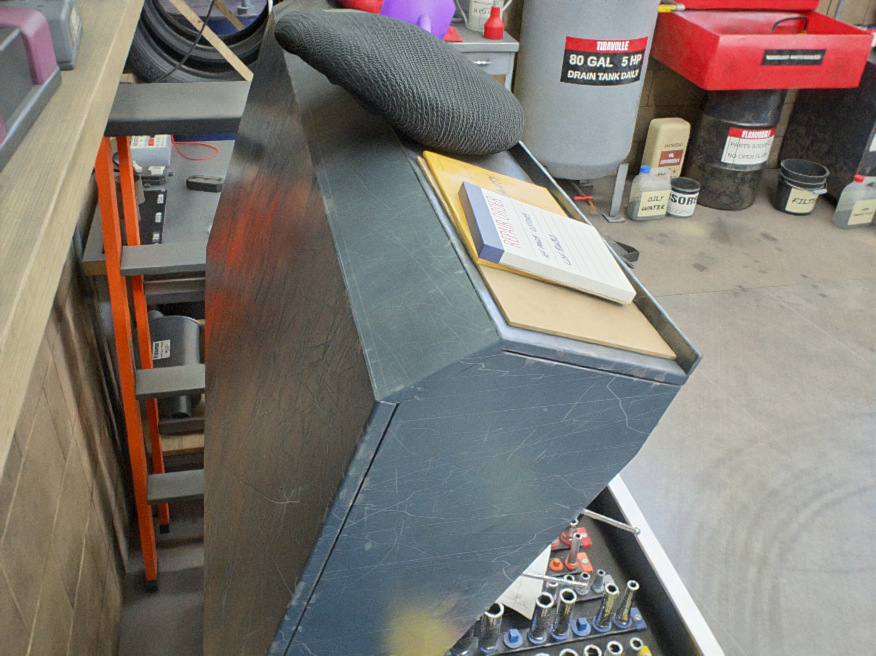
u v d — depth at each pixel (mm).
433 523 456
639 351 433
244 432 684
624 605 894
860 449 2658
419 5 799
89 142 542
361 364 426
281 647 488
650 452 2592
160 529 2152
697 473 2521
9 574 1184
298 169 684
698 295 3443
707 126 4037
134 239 1705
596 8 3310
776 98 3860
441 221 489
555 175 3805
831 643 2024
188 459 2169
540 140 3705
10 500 1221
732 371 2990
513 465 443
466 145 584
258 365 682
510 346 393
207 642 662
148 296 1906
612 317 454
